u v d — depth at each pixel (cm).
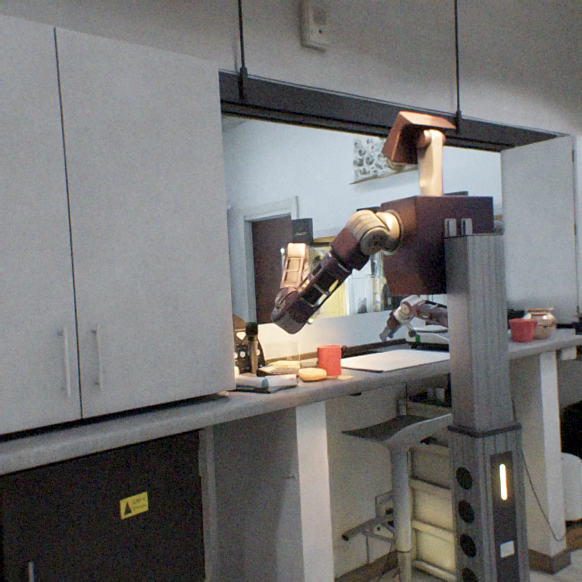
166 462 160.7
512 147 345.5
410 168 511.3
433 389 275.6
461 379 165.5
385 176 528.3
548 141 321.1
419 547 284.9
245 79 230.1
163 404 176.4
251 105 235.1
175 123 170.1
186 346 171.5
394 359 236.1
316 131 608.0
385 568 281.3
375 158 542.2
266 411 175.4
